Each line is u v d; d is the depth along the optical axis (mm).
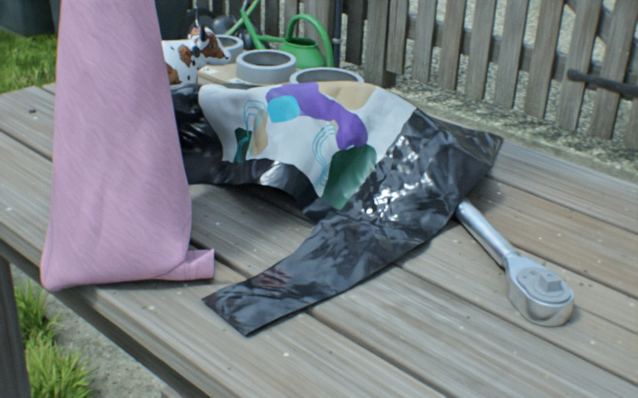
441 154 619
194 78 787
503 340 485
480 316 506
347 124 622
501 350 477
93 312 608
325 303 513
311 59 2701
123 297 512
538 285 506
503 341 484
